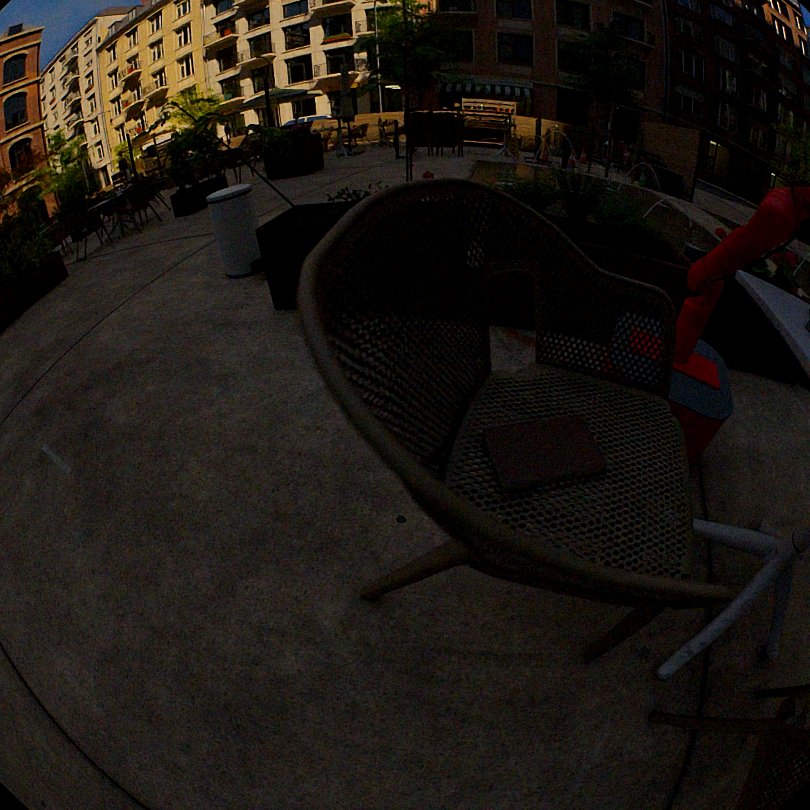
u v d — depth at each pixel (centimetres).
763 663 41.8
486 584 80.8
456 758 48.3
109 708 44.9
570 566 21.0
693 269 74.4
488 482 52.1
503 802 37.3
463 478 53.6
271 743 49.8
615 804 28.5
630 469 51.6
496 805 36.9
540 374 68.8
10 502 88.6
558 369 69.6
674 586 19.8
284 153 512.1
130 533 88.8
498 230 59.2
